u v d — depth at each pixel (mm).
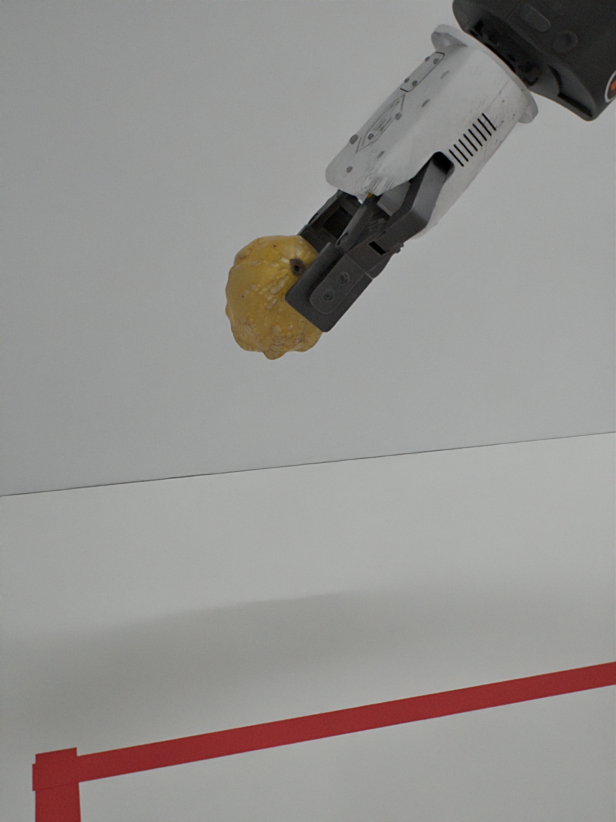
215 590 851
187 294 1047
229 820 578
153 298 1039
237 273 531
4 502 1044
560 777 612
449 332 1143
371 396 1142
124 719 674
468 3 514
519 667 731
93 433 1067
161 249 1025
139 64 964
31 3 923
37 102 951
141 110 978
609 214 1151
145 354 1055
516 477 1100
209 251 1039
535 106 523
